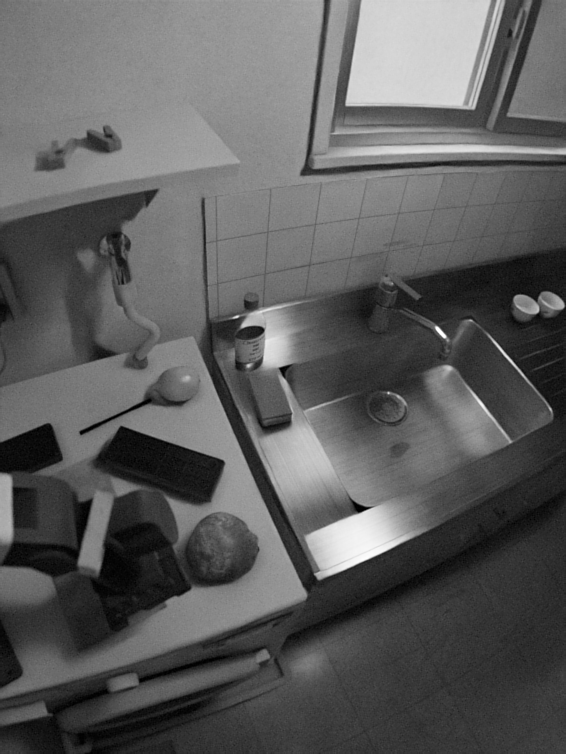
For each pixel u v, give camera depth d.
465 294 1.246
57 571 0.366
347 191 0.852
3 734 0.666
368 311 1.139
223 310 0.952
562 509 1.729
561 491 1.687
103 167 0.451
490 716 1.205
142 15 0.491
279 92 0.655
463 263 1.175
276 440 0.886
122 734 1.059
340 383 1.140
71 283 0.753
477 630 1.400
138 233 0.743
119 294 0.729
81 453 0.724
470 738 1.159
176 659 0.605
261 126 0.689
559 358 1.115
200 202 0.750
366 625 1.401
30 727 0.791
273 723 1.176
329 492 0.824
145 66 0.546
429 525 0.790
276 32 0.578
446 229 1.047
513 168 0.986
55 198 0.413
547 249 1.300
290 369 1.013
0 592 0.558
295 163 0.768
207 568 0.588
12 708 0.519
